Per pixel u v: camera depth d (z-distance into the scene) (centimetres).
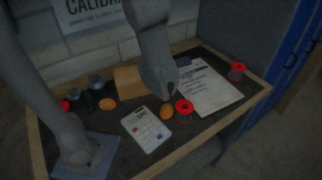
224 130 112.2
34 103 26.1
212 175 127.2
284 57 76.4
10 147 138.6
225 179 124.8
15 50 20.5
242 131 131.2
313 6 61.4
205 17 87.2
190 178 125.9
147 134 50.9
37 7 48.5
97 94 59.8
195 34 99.2
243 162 133.9
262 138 149.1
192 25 93.2
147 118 55.0
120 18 66.7
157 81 38.0
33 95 25.1
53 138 51.1
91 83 58.9
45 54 58.7
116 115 57.9
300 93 189.7
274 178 123.3
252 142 146.5
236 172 128.3
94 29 64.1
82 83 69.5
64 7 52.7
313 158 132.3
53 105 29.1
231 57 83.6
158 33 30.6
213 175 127.2
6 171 122.3
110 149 47.6
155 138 50.1
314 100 181.5
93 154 43.8
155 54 33.9
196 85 67.9
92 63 72.6
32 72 23.9
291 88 147.8
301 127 156.0
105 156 46.1
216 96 63.7
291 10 52.2
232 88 66.8
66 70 67.5
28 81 23.5
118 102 62.0
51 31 55.4
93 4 57.6
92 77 57.5
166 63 37.5
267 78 79.5
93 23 61.8
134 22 28.1
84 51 67.1
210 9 82.2
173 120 56.5
